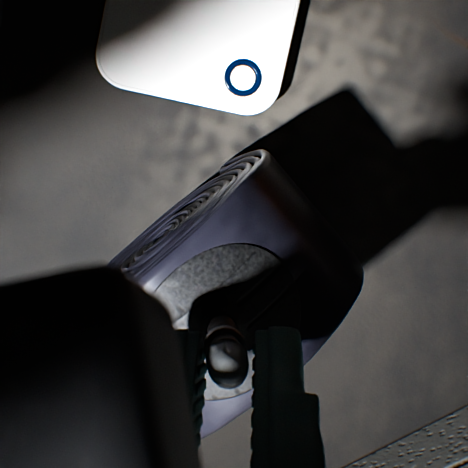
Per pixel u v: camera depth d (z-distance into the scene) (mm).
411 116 356
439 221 362
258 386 230
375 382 371
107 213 356
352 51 351
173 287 274
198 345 250
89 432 73
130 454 72
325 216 360
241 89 340
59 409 73
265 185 291
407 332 368
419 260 364
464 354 371
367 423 373
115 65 337
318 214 311
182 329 258
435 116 356
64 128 350
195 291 274
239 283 277
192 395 228
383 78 353
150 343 78
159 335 83
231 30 337
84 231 356
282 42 339
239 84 340
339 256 302
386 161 358
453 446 590
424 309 367
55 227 356
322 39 350
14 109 348
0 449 73
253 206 284
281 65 340
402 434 374
